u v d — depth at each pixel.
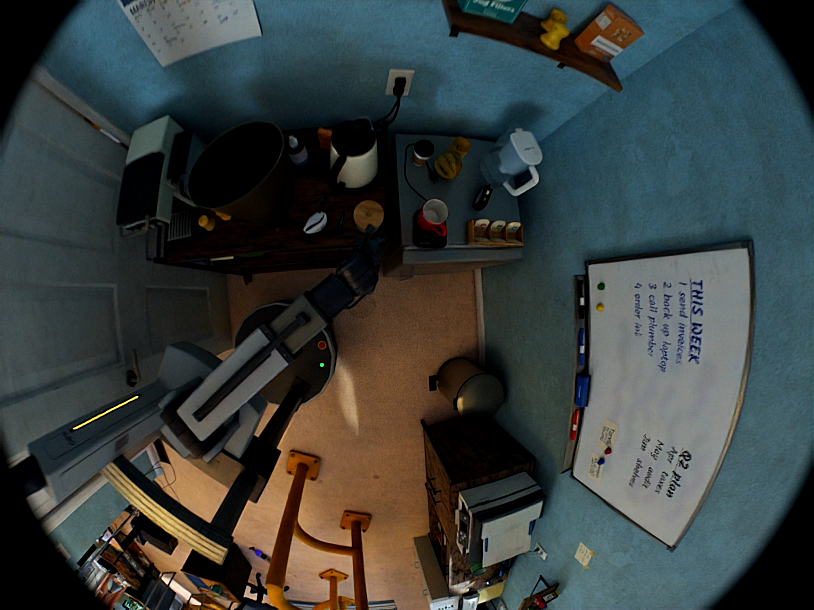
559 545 0.767
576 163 0.799
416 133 0.941
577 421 0.804
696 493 0.270
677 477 0.356
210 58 0.365
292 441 1.566
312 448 1.591
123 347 0.557
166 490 1.281
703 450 0.305
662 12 0.176
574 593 0.521
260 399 0.657
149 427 0.416
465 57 0.529
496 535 0.818
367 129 0.618
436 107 0.771
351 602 1.532
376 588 1.626
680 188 0.420
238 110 0.611
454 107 0.771
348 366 1.652
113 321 0.528
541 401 1.111
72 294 0.339
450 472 1.111
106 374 0.445
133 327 0.627
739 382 0.253
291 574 1.470
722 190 0.295
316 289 0.497
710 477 0.250
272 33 0.366
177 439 0.392
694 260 0.405
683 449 0.371
